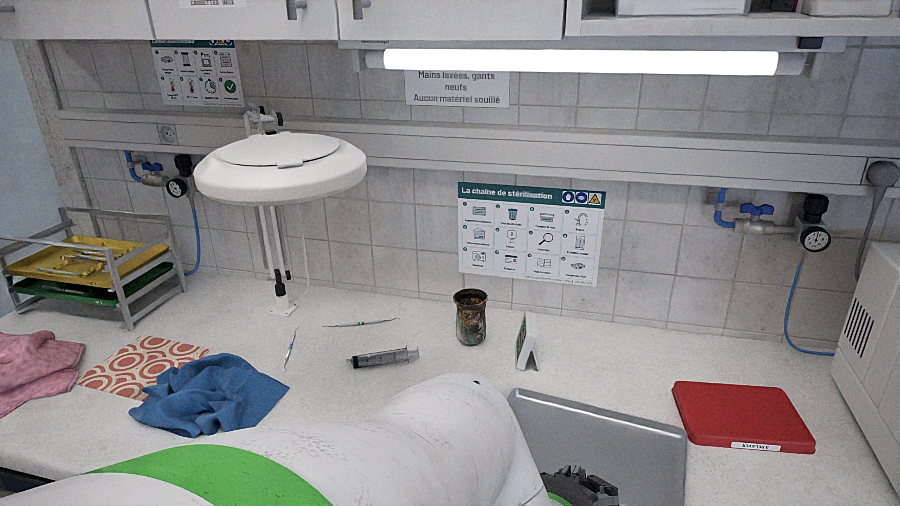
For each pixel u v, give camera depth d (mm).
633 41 724
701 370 1041
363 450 203
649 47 722
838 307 1060
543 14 684
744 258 1069
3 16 895
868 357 878
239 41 1164
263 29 788
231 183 615
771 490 791
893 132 922
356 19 705
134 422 941
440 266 1256
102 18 849
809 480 806
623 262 1137
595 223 1118
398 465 214
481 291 1126
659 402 963
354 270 1322
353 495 167
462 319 1102
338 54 1119
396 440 248
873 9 630
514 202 1145
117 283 1150
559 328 1178
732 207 1038
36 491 122
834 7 642
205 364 1031
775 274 1067
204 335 1178
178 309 1278
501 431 399
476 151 1072
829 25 613
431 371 1053
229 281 1398
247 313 1256
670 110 999
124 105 1305
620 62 750
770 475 815
